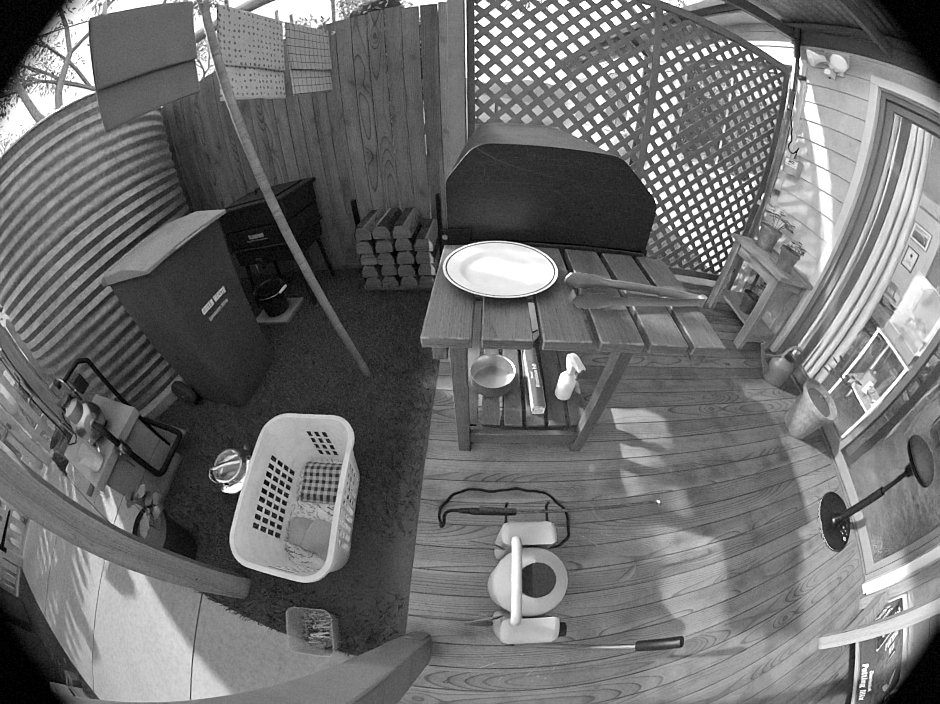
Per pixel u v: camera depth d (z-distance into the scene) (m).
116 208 0.715
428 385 1.450
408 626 0.731
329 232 2.016
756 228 1.562
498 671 0.620
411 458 1.186
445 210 1.915
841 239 0.859
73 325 0.645
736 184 1.748
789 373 1.268
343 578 0.833
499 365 1.320
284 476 1.094
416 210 1.822
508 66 1.215
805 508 0.810
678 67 1.907
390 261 1.801
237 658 0.510
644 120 1.343
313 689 0.175
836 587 0.442
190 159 1.409
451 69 1.171
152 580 0.601
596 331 0.435
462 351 0.794
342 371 1.511
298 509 0.995
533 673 0.608
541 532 0.664
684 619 0.654
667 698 0.439
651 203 0.524
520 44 1.110
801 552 0.669
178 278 0.817
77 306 0.643
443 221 1.966
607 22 0.920
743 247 1.471
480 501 1.061
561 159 0.486
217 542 0.830
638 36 0.940
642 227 0.567
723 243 1.863
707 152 1.393
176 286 0.814
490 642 0.697
